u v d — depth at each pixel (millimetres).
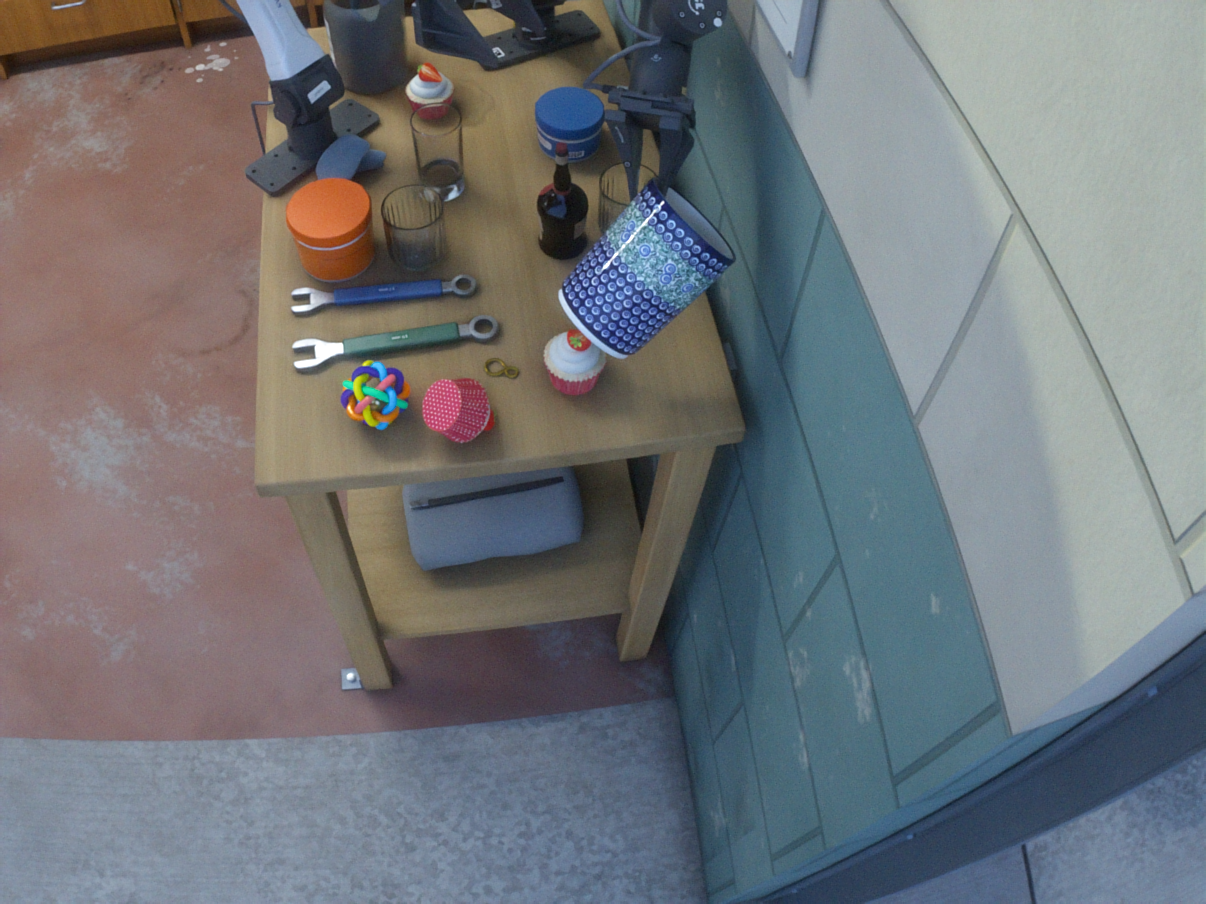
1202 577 338
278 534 1924
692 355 1135
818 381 885
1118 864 1225
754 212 1032
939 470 639
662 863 1432
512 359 1159
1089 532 443
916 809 727
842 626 839
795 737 972
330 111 1459
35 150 2760
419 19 946
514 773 1573
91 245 2486
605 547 1606
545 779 1559
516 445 1085
